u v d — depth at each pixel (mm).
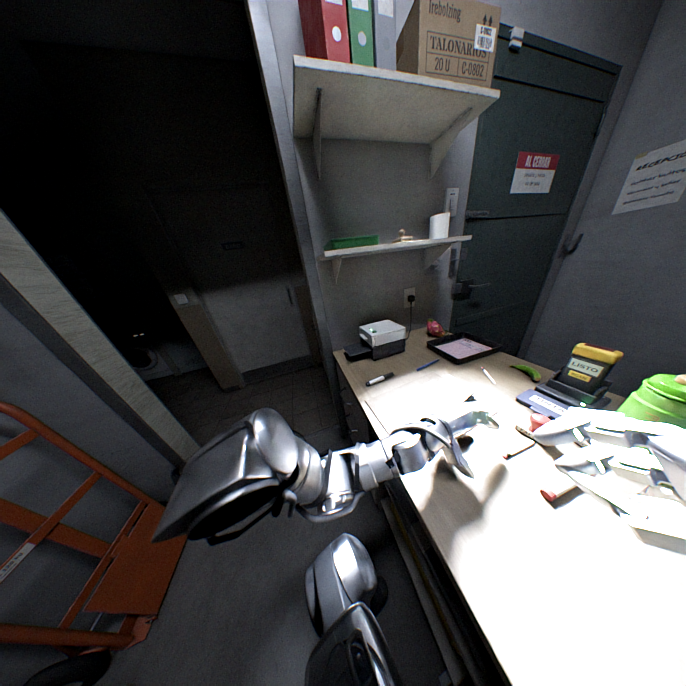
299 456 176
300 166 578
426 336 925
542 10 600
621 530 233
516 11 579
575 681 155
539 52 656
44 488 612
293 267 1675
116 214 1734
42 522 486
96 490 747
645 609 180
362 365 749
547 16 612
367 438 590
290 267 1667
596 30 683
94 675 500
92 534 698
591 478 157
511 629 183
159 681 516
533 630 181
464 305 1099
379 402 531
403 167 676
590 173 988
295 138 545
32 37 817
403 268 856
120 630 578
